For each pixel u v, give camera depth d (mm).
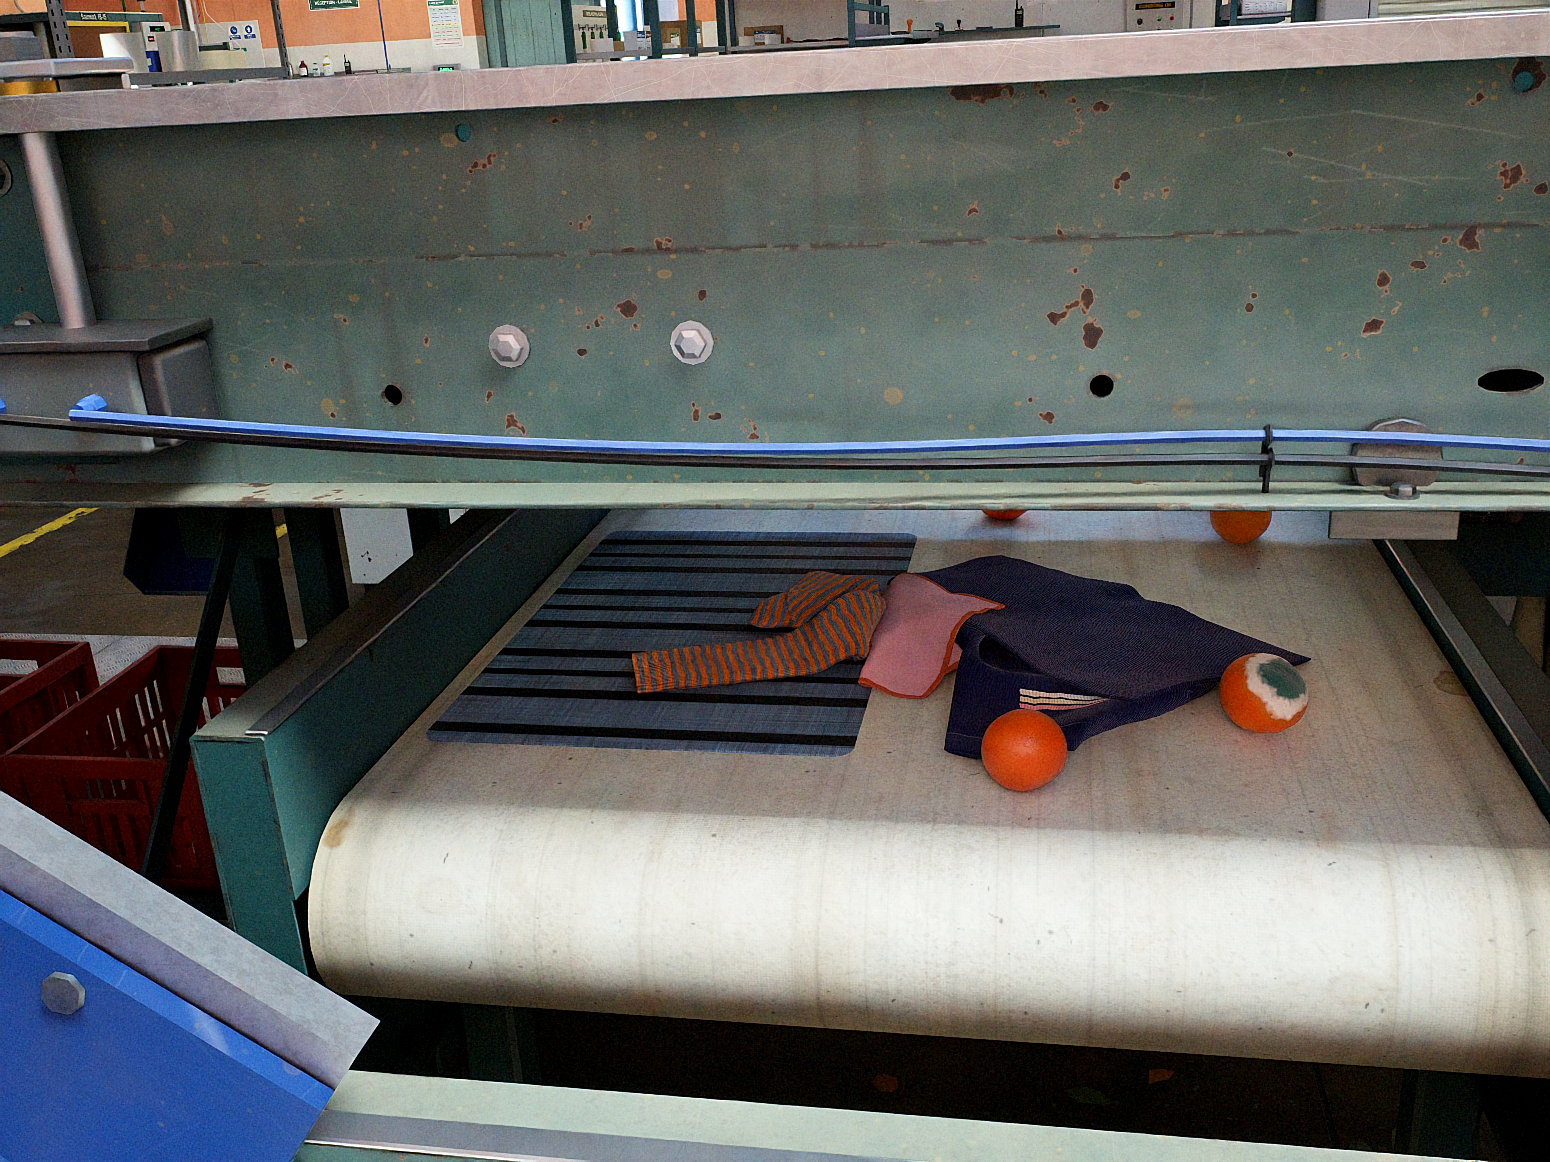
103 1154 490
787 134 701
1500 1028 788
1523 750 902
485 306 759
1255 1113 1873
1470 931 790
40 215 758
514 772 978
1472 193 657
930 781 935
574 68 669
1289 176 668
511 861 898
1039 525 1410
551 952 885
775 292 730
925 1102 1925
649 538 1431
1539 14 593
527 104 679
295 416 802
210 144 754
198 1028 482
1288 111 658
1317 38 610
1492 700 968
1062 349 714
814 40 9801
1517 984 782
